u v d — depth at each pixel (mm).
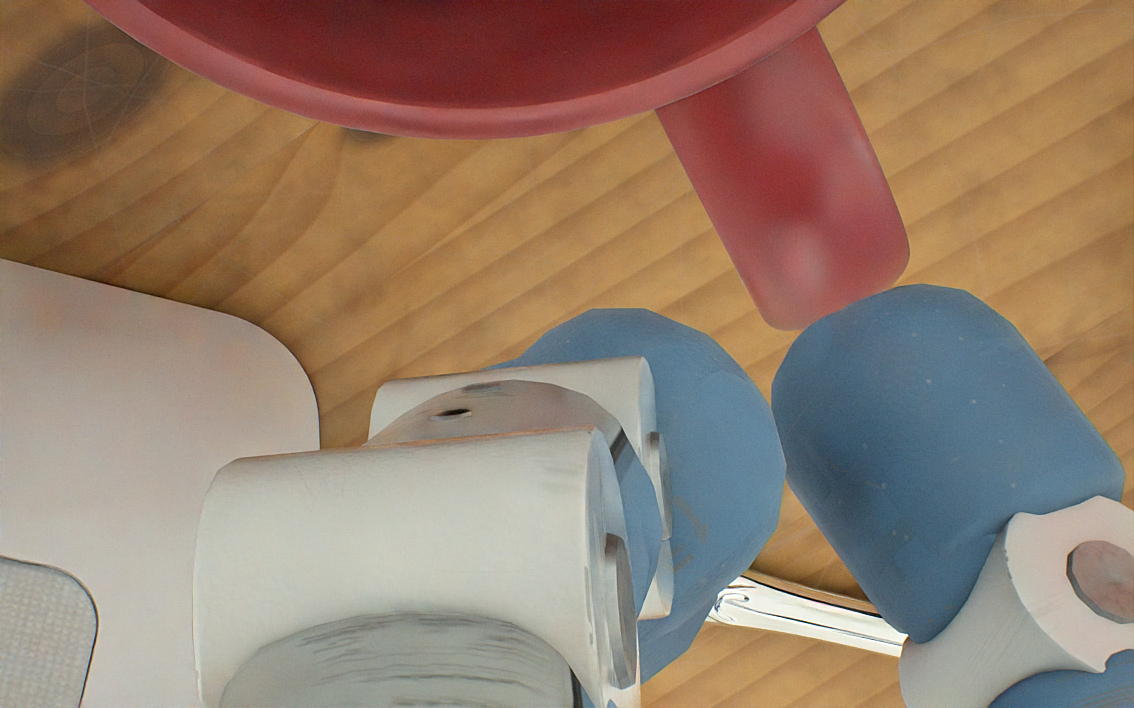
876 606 171
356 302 277
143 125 264
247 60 164
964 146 278
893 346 167
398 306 278
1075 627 156
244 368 262
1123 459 299
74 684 234
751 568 299
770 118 183
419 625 98
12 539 237
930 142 277
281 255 273
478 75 174
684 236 278
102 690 235
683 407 145
